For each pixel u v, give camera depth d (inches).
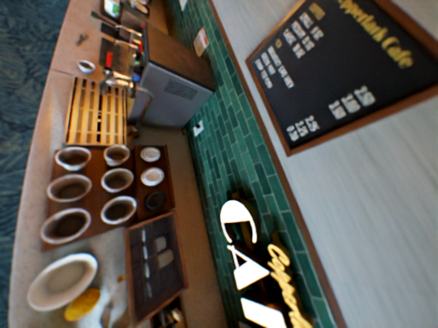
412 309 10.42
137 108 23.70
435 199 10.17
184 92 24.02
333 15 14.99
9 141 31.19
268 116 21.02
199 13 36.48
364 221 13.05
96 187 19.37
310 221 16.38
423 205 10.58
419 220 10.67
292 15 18.22
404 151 11.49
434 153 10.34
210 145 30.27
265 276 19.70
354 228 13.54
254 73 22.10
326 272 14.93
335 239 14.57
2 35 36.85
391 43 11.80
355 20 13.71
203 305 23.16
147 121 27.99
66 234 15.36
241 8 26.02
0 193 27.34
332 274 14.53
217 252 27.28
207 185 30.45
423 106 10.83
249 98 23.04
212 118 30.18
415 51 10.80
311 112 16.28
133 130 24.86
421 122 10.88
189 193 30.89
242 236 23.02
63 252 14.97
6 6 39.73
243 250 20.13
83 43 26.78
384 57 12.11
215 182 28.56
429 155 10.51
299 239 16.77
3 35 37.02
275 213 19.13
